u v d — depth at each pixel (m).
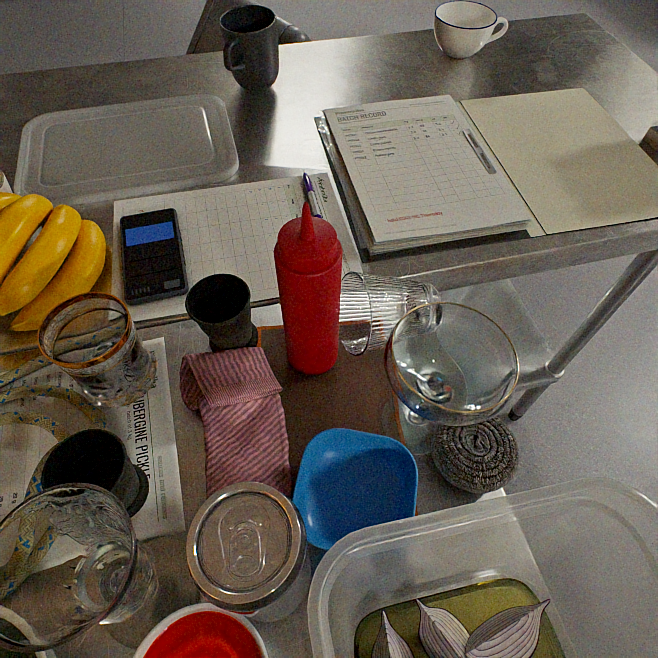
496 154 0.706
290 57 0.859
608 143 0.724
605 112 0.772
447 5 0.854
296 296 0.379
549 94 0.801
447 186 0.635
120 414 0.467
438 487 0.432
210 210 0.627
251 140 0.719
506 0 3.079
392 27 2.844
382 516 0.409
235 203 0.635
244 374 0.472
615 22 2.930
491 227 0.596
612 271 1.781
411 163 0.662
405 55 0.870
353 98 0.788
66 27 2.776
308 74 0.828
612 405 1.471
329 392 0.481
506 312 1.292
